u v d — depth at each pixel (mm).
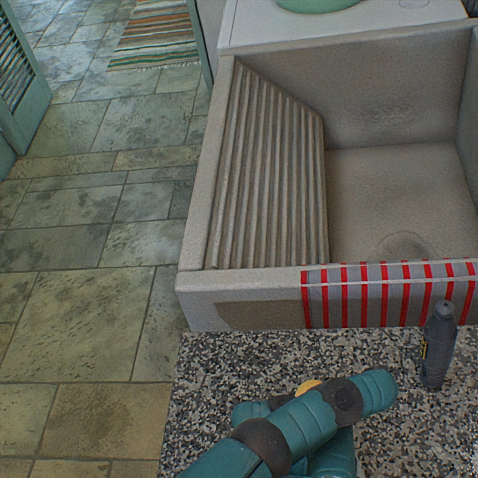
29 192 2406
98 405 1620
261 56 1139
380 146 1286
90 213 2233
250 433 173
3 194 2426
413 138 1262
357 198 1180
